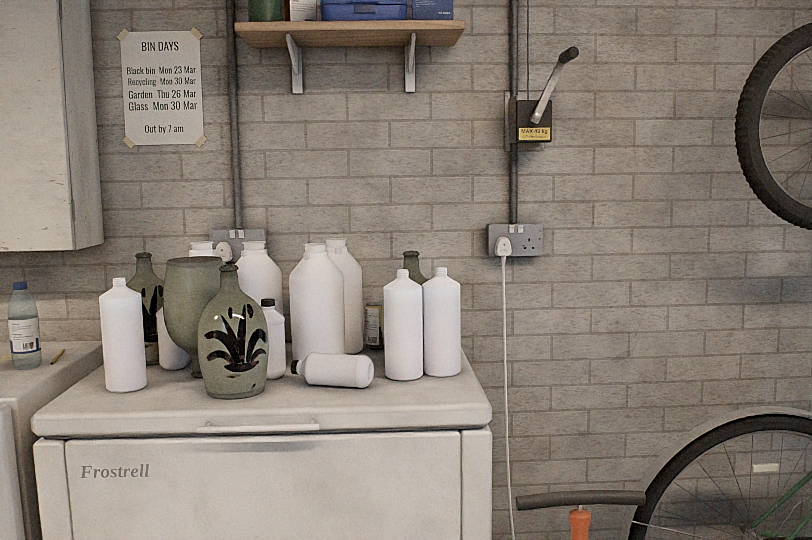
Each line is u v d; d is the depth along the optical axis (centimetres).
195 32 189.2
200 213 196.0
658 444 211.0
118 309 147.0
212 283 154.5
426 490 142.7
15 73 168.9
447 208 198.8
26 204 173.2
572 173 199.0
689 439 173.1
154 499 140.5
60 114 170.7
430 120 195.3
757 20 195.4
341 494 142.0
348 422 139.7
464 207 199.0
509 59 194.0
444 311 156.1
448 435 141.6
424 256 200.3
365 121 194.6
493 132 196.5
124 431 138.0
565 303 203.9
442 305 155.9
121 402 143.5
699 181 200.9
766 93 167.4
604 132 197.8
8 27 167.4
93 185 188.5
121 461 139.2
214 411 139.1
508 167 198.0
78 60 179.4
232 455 140.0
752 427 172.9
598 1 192.9
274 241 197.9
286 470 140.9
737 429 172.8
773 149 200.5
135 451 139.0
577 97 196.2
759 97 166.0
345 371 148.8
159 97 191.1
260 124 193.5
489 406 141.7
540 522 212.7
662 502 213.6
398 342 154.5
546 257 201.9
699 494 213.8
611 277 203.5
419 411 140.1
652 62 195.8
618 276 203.5
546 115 183.8
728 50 196.2
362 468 141.5
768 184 169.0
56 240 174.7
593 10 193.2
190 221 196.2
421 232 199.4
